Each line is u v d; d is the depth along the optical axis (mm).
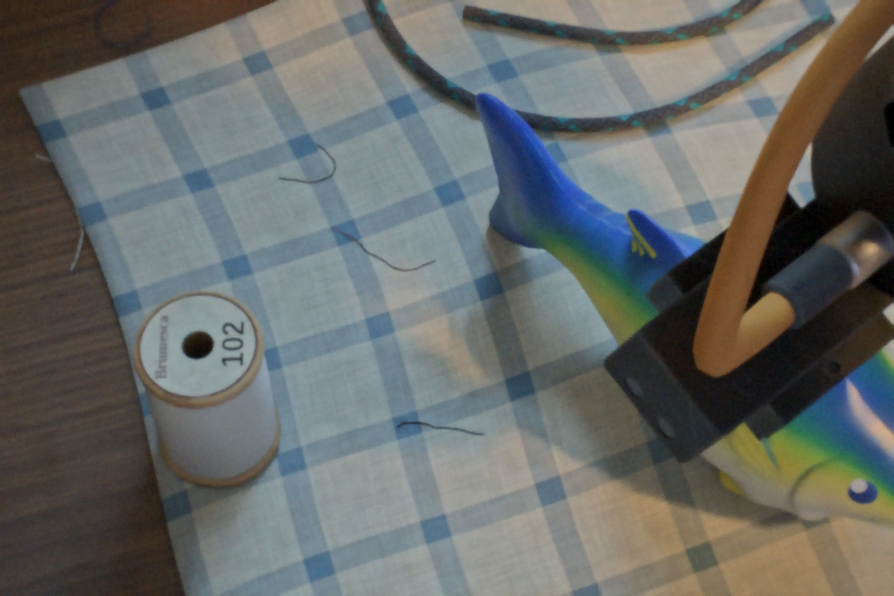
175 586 594
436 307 632
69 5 684
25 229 647
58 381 624
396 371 623
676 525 599
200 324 577
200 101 666
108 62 674
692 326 465
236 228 645
